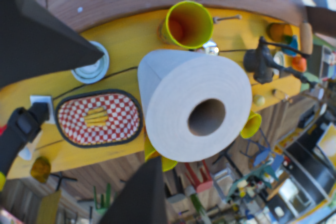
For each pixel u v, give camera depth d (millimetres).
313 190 1513
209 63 105
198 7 166
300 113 2685
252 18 296
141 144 416
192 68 103
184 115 124
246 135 360
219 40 316
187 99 116
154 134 125
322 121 2774
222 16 281
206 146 154
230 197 1540
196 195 2377
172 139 134
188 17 218
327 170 1498
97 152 386
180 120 125
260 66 320
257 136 2312
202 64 104
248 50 346
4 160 83
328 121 2638
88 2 156
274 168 1711
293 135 2834
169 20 260
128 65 292
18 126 139
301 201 2473
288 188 2714
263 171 1424
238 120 149
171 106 115
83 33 220
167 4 204
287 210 2229
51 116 272
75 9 154
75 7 151
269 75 321
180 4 156
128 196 54
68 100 260
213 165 2302
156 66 143
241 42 332
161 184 59
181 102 116
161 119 119
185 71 103
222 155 2148
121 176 1812
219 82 116
